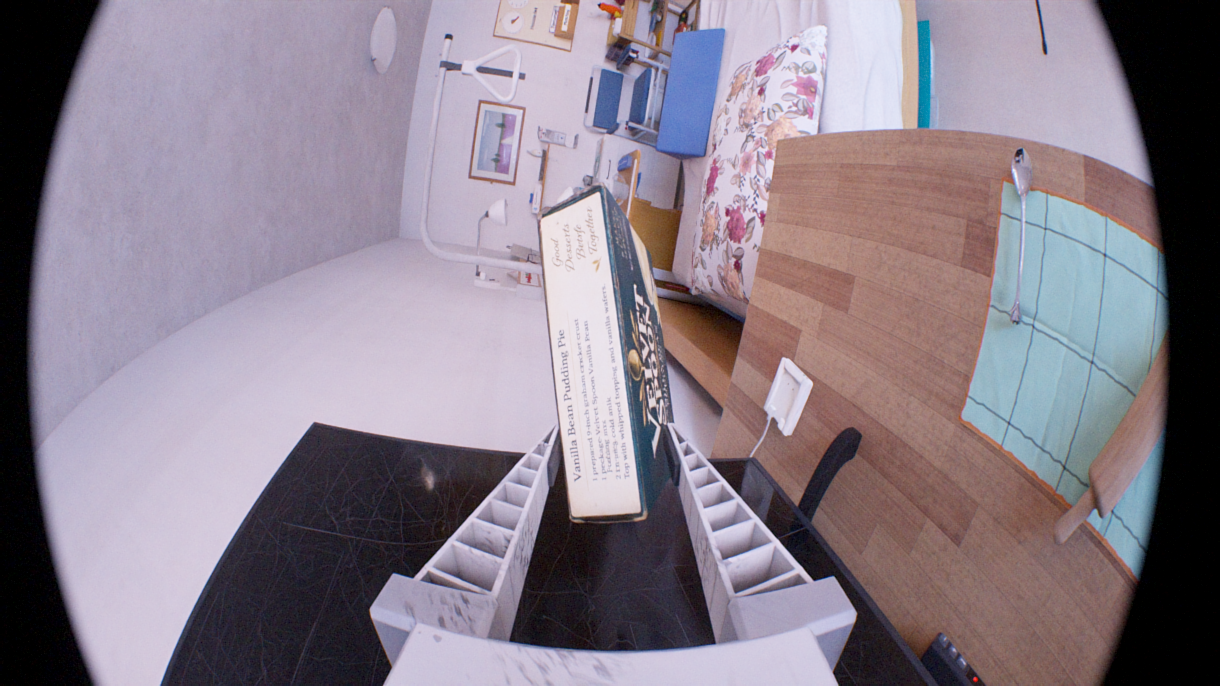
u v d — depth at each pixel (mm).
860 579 296
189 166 466
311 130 1180
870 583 280
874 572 279
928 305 254
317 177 1338
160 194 359
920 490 243
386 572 193
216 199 640
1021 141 116
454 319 1178
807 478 413
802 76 638
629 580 244
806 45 623
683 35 1253
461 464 318
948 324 228
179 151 401
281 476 216
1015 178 131
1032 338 128
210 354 521
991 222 170
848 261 370
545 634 192
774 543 72
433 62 2461
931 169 237
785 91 666
